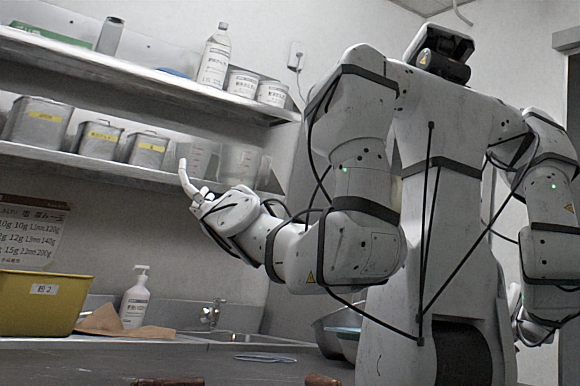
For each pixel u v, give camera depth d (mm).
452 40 1315
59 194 2271
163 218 2483
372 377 986
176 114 2597
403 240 970
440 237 1068
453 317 1058
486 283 1100
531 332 1294
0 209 2153
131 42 2535
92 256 2300
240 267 2647
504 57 3123
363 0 3409
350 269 904
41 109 2101
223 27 2652
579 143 2740
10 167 2195
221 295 2573
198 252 2546
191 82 2397
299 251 949
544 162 1225
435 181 1109
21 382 1023
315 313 2405
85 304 2212
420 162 1147
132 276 2372
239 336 2472
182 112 2615
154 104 2547
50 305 1725
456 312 1038
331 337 1826
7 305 1667
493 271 1120
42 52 2251
